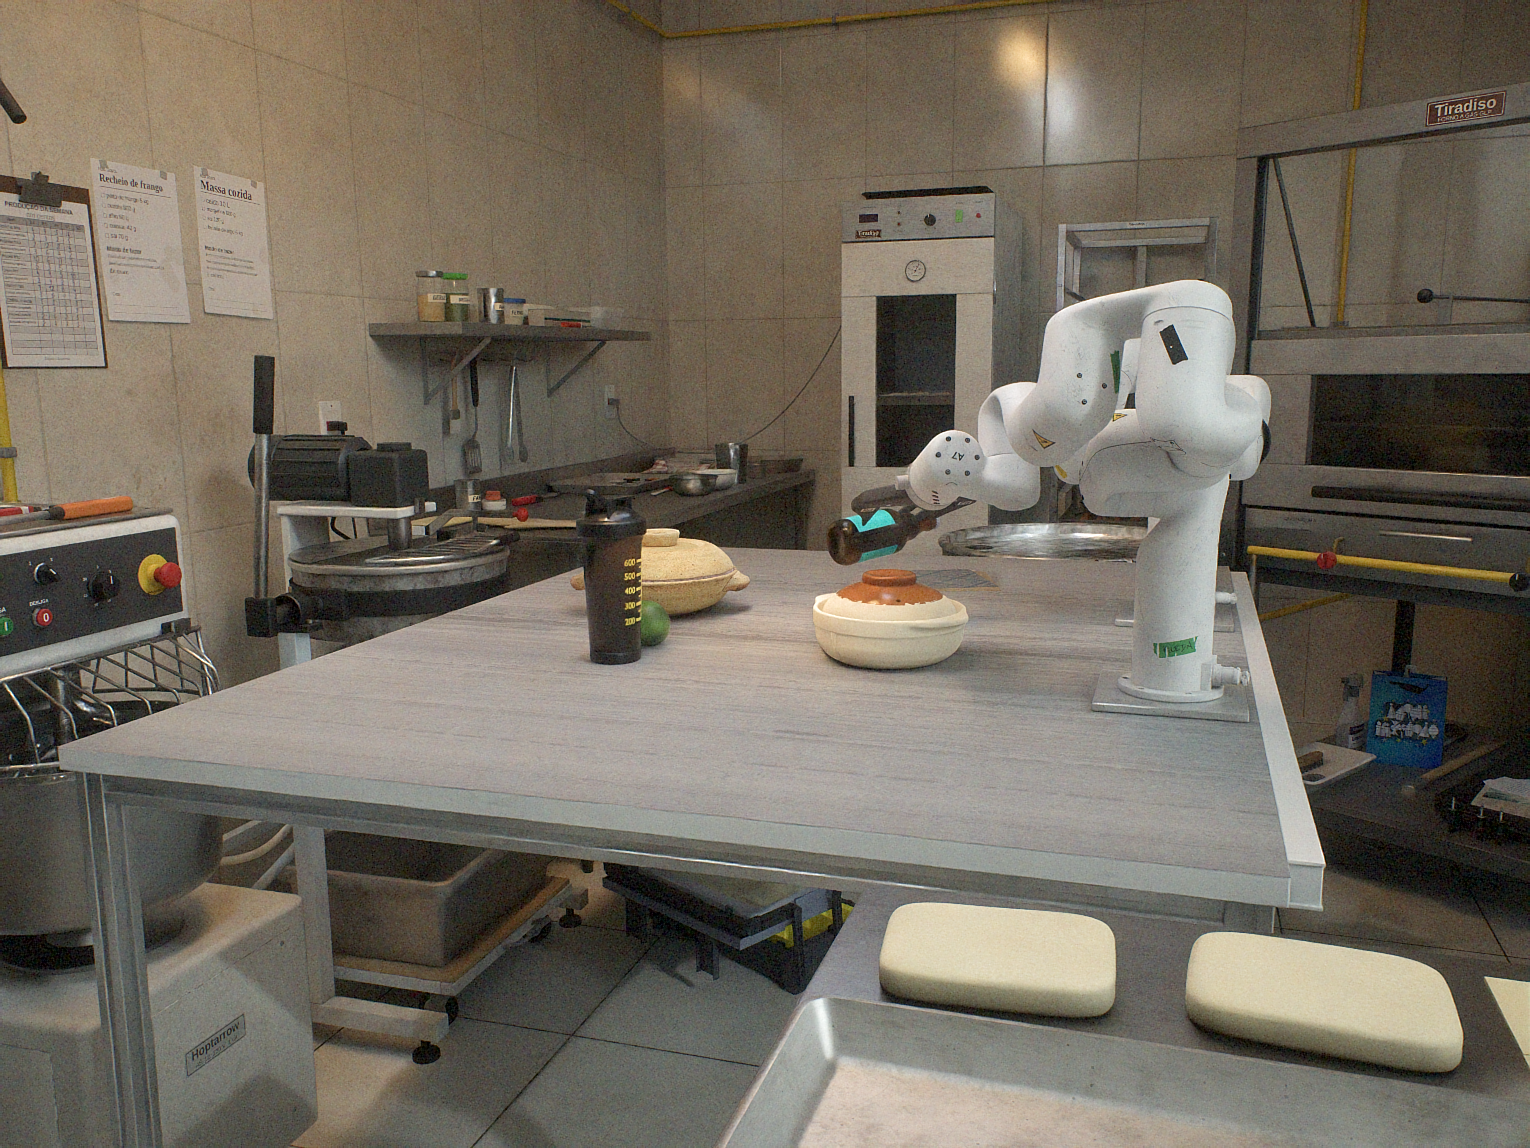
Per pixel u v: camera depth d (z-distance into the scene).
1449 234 4.216
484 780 1.305
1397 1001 0.774
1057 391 1.315
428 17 3.414
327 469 2.526
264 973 1.924
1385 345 2.808
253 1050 1.910
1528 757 3.340
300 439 2.575
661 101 4.928
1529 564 2.629
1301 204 4.332
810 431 4.993
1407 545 2.840
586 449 4.430
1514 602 2.724
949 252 3.969
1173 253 4.480
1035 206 4.594
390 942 2.476
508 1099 2.262
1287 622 4.573
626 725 1.498
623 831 1.242
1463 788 3.081
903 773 1.313
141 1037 1.523
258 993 1.914
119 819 1.475
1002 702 1.582
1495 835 2.865
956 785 1.275
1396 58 4.178
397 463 2.489
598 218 4.443
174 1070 1.759
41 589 1.698
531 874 2.790
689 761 1.360
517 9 3.857
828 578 2.503
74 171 2.360
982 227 3.926
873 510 1.779
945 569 2.597
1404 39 4.162
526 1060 2.387
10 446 2.203
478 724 1.509
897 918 0.896
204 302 2.674
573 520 3.272
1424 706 3.387
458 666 1.801
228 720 1.539
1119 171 4.488
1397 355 2.792
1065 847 1.110
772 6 4.760
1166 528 1.528
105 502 1.844
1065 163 4.538
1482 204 4.173
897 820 1.179
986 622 2.067
